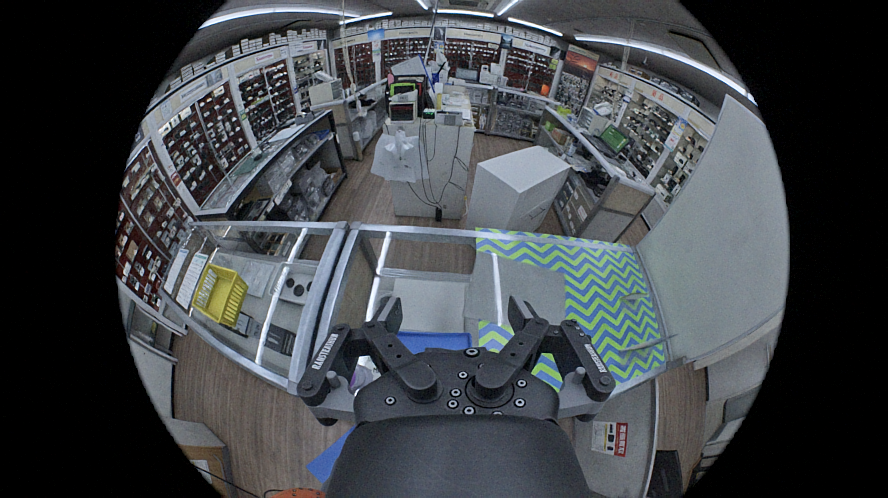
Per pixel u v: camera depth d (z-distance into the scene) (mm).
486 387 61
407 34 2846
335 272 558
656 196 2064
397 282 867
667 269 520
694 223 375
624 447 421
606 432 594
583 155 1962
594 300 564
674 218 479
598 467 480
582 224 1634
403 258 1681
